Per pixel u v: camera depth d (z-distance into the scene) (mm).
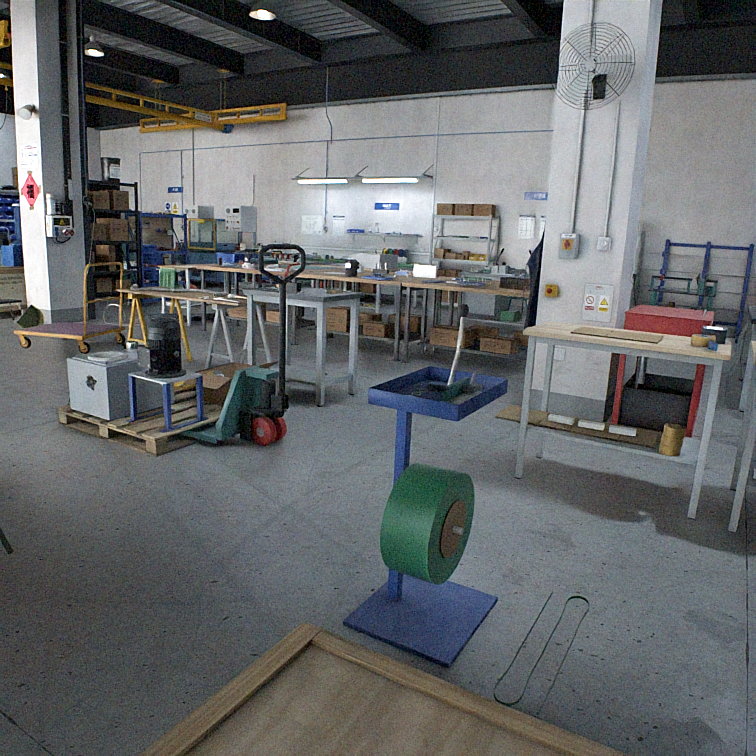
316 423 4237
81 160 7962
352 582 2304
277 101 13127
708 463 3750
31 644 1845
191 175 14833
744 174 8961
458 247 11591
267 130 13404
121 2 10157
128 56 13030
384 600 2163
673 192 9521
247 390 3764
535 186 10635
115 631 1940
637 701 1726
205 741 1376
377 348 7174
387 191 12151
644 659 1912
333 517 2836
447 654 1886
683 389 4445
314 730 1428
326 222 13034
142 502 2888
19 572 2235
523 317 10809
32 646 1837
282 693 1544
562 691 1764
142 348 3532
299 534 2659
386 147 11985
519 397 5190
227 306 5114
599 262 4250
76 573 2257
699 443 3183
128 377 3785
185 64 13932
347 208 12702
